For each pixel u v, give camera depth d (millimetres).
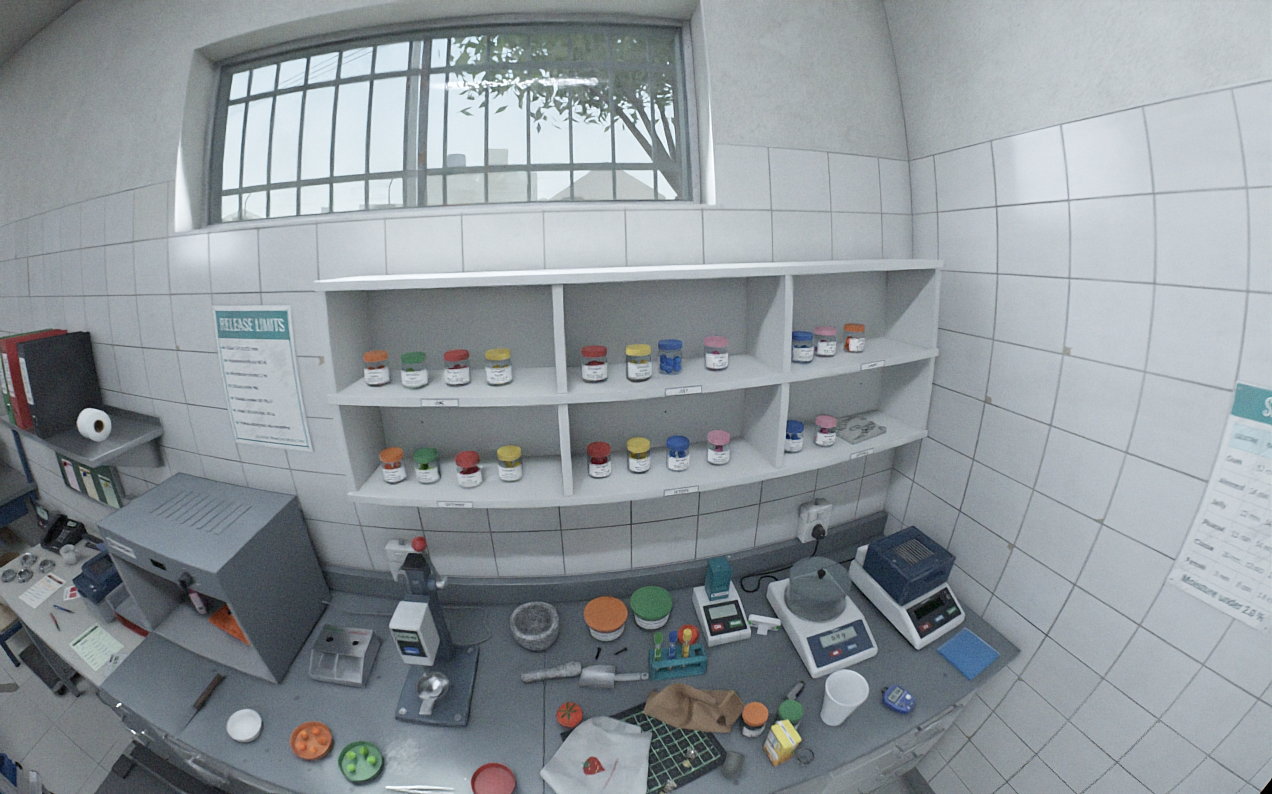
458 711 543
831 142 986
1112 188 422
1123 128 375
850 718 462
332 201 1015
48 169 664
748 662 683
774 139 965
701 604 849
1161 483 260
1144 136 332
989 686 456
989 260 759
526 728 532
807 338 829
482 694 610
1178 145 262
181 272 793
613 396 739
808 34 965
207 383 817
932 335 841
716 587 855
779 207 972
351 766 345
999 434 694
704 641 769
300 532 776
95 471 726
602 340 927
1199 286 243
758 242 970
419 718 506
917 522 917
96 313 740
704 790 375
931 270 845
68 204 695
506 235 900
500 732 515
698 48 989
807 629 694
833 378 1006
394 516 898
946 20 773
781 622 773
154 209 769
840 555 1000
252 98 950
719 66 940
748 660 689
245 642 543
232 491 742
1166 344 307
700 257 954
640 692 632
